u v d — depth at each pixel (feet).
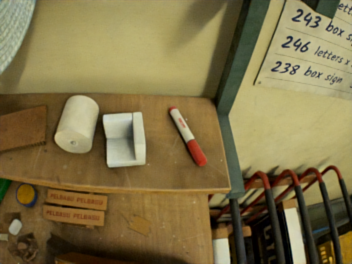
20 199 1.959
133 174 1.235
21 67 1.414
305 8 1.166
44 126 1.301
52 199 2.041
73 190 2.238
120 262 1.743
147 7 1.206
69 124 1.124
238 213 2.096
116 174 1.220
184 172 1.282
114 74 1.583
